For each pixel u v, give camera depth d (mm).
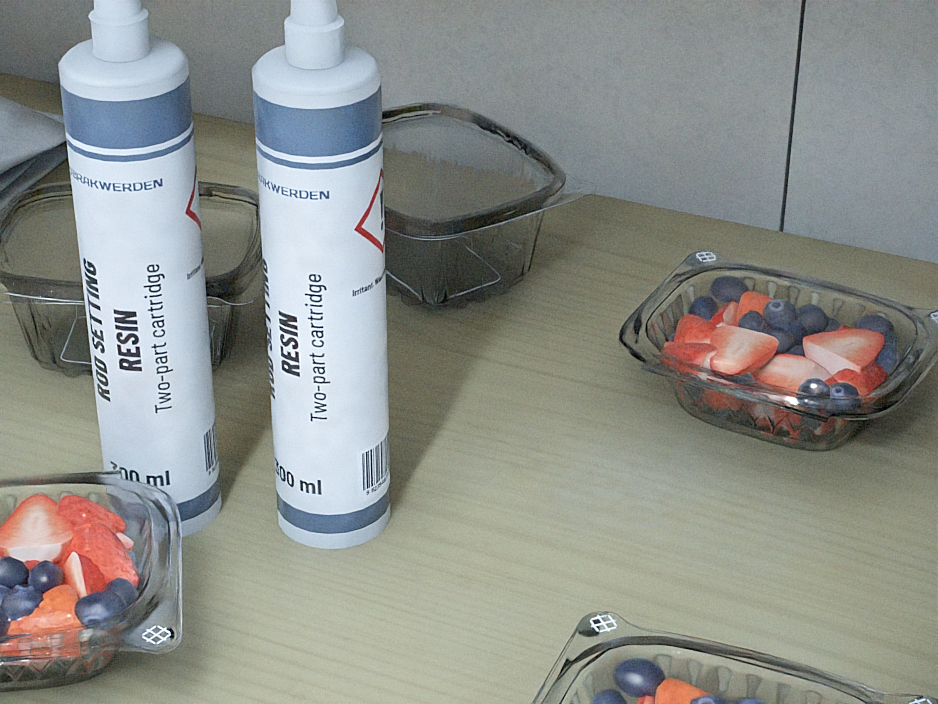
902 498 887
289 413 824
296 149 757
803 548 856
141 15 757
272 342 814
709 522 871
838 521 872
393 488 892
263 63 762
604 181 1179
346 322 798
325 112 748
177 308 805
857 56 1076
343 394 814
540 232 1097
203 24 1245
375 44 1200
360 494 844
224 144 1190
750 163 1134
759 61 1101
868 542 859
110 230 782
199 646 800
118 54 757
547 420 939
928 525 870
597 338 1002
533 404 950
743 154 1133
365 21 1195
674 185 1161
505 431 931
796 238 1092
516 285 1047
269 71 756
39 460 910
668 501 884
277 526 868
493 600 825
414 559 848
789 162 1131
